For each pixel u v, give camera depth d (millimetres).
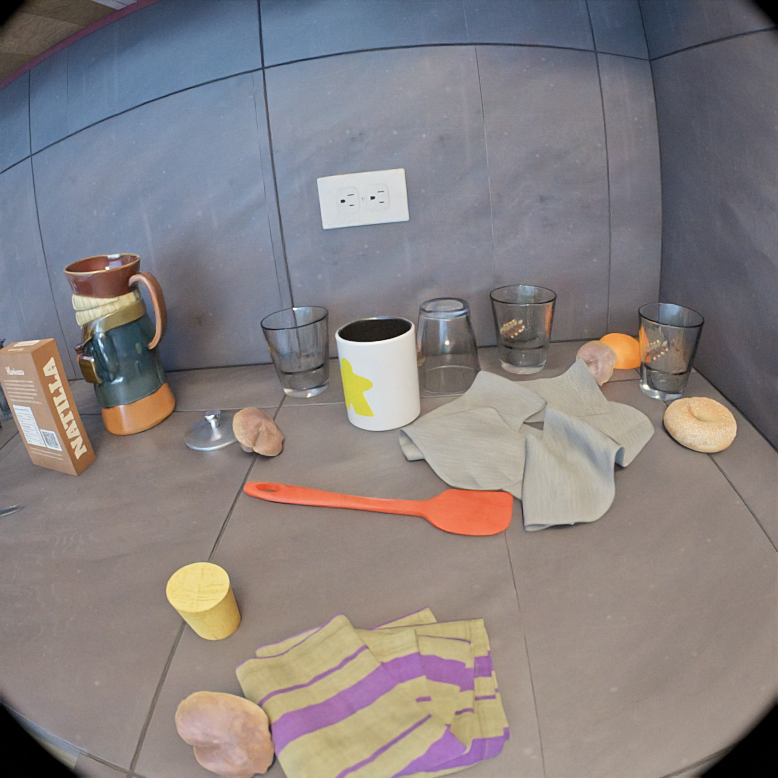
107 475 443
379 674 213
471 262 619
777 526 261
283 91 532
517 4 464
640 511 327
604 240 594
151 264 633
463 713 188
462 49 500
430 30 491
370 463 441
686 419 388
